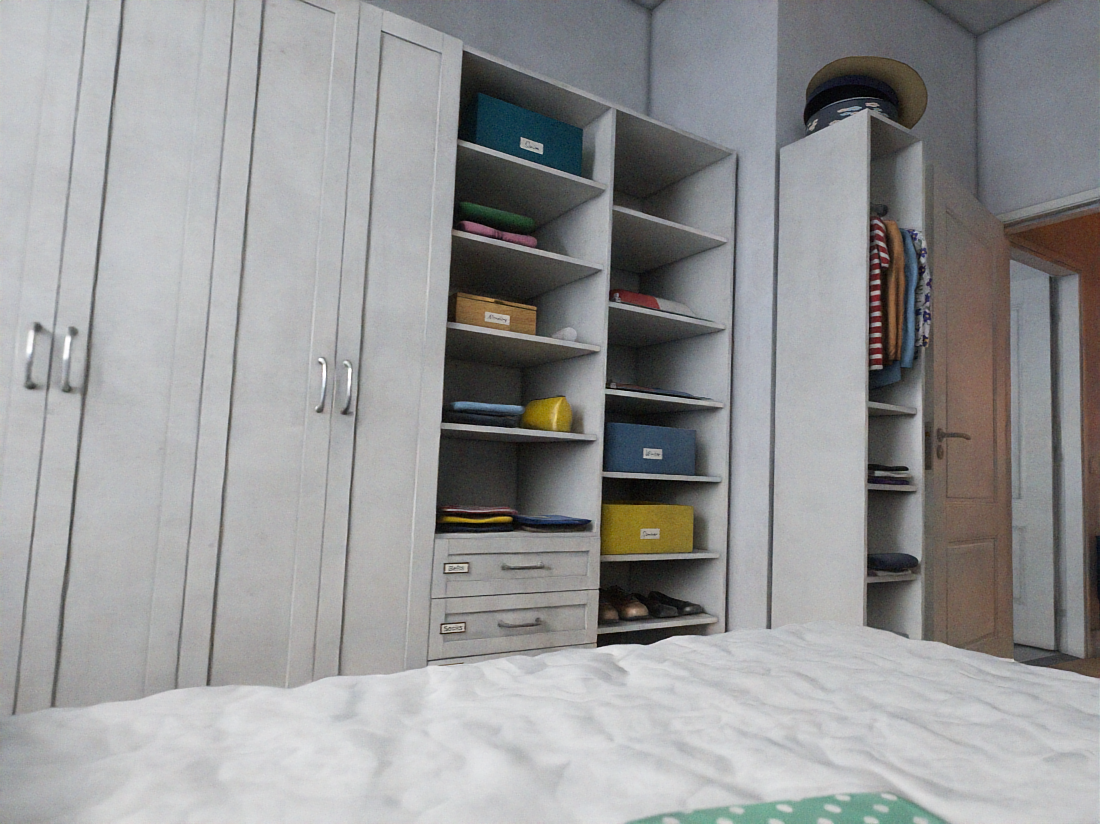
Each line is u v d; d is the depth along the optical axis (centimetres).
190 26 168.0
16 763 55.9
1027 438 386.7
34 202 149.7
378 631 185.1
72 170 153.5
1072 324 376.0
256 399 171.9
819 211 234.4
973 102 328.2
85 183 154.7
